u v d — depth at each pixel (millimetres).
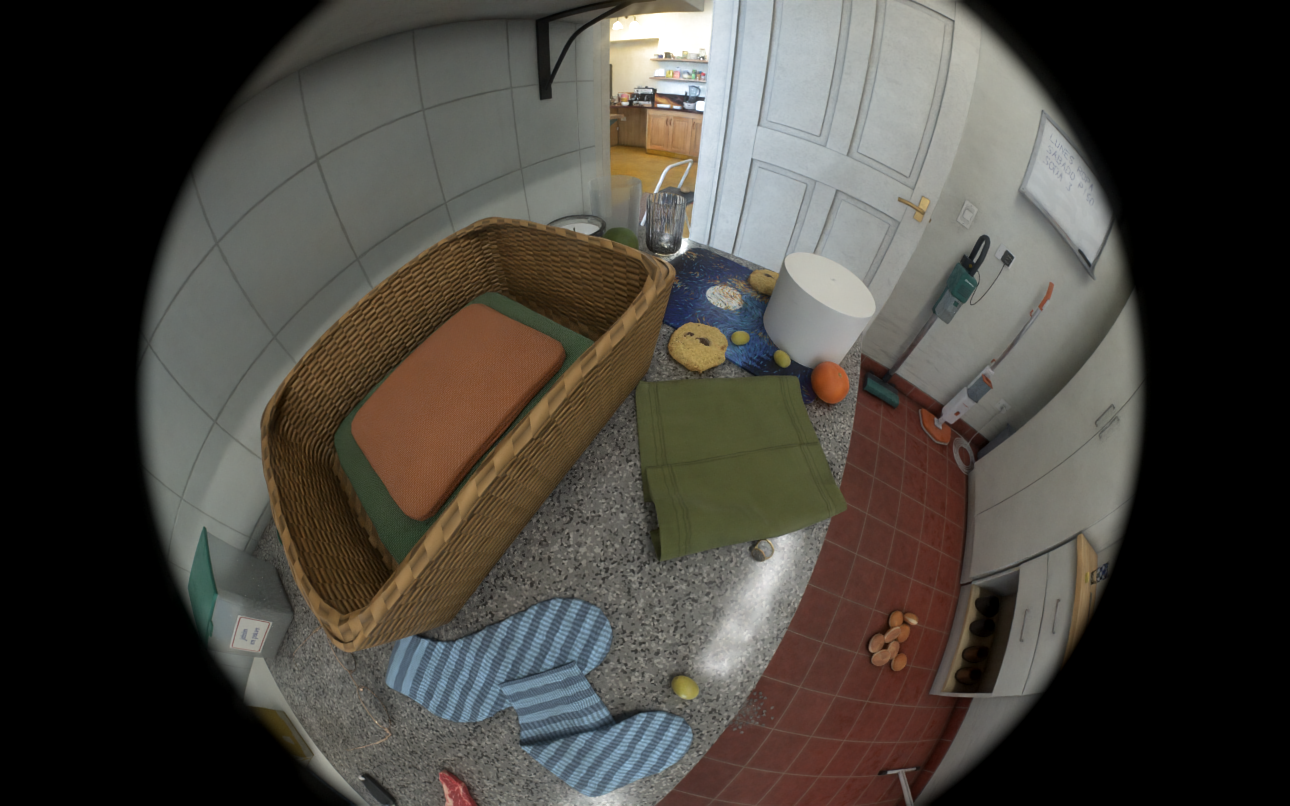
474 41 181
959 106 303
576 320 392
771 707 636
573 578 230
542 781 100
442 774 74
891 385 1462
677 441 306
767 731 570
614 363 242
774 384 339
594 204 616
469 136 294
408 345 329
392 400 252
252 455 169
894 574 892
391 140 204
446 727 120
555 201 517
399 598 106
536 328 338
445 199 328
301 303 205
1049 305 487
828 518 259
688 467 289
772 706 637
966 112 298
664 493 262
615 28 2407
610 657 190
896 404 1372
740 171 1127
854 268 1109
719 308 427
